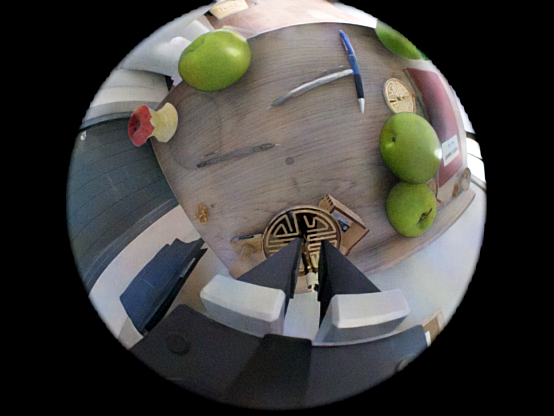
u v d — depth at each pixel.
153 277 0.255
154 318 0.145
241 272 0.150
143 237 0.462
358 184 0.159
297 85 0.119
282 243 0.097
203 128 0.151
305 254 0.079
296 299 0.198
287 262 0.057
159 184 0.768
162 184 0.795
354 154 0.144
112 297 0.153
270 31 0.079
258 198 0.185
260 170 0.168
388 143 0.102
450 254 0.081
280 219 0.093
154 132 0.117
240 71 0.091
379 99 0.106
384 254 0.174
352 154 0.145
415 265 0.130
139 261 0.393
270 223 0.090
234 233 0.217
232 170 0.172
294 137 0.146
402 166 0.089
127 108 0.397
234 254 0.240
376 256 0.181
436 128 0.084
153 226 0.541
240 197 0.187
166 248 0.405
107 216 0.338
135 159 0.579
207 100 0.134
